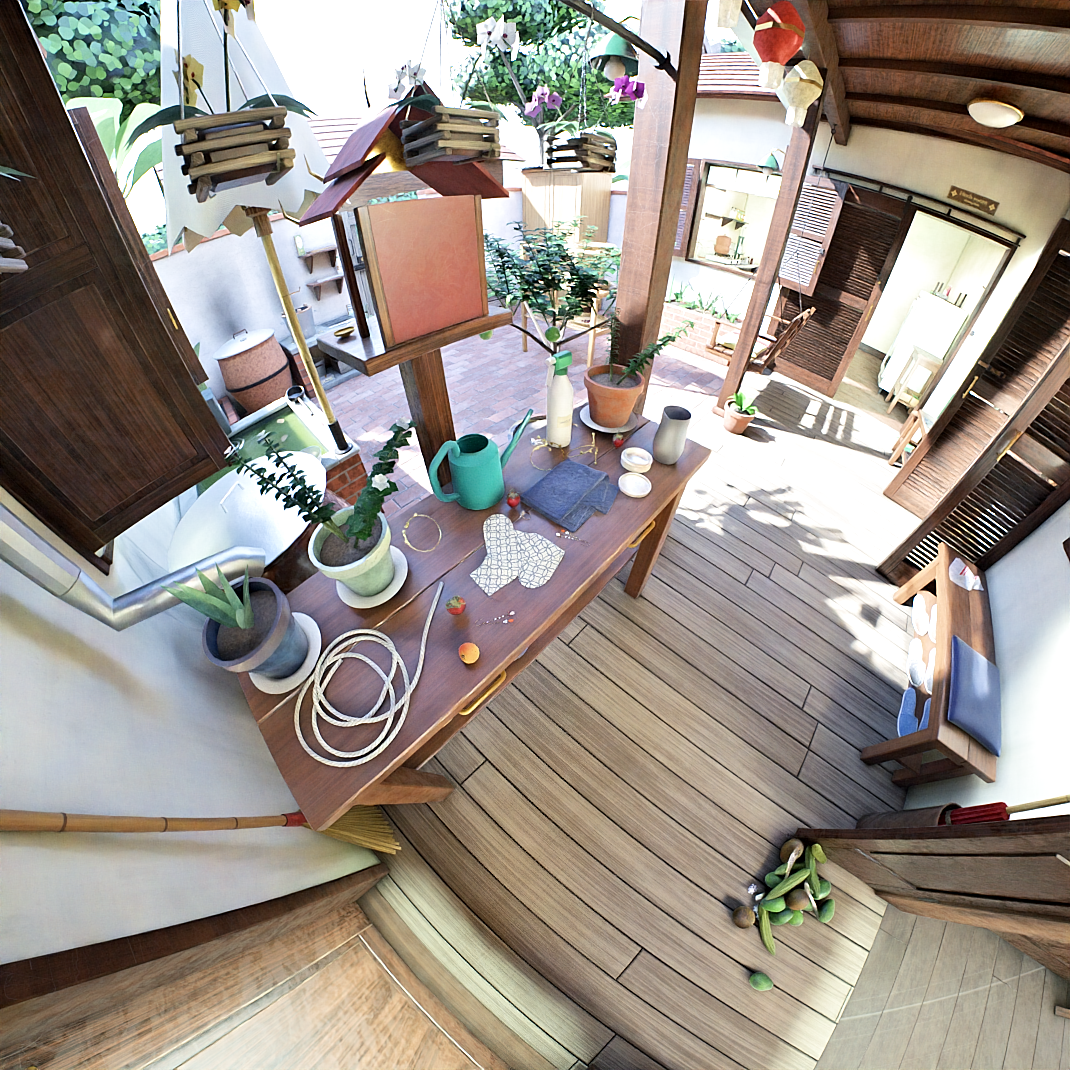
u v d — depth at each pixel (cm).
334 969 46.7
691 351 355.1
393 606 64.3
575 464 85.7
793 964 60.5
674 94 48.7
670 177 65.6
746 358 222.6
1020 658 72.6
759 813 96.9
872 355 474.2
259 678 51.0
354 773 44.6
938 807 61.3
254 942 35.5
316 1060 24.1
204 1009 19.9
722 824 95.9
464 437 75.8
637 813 100.7
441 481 119.4
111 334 39.5
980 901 36.5
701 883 83.5
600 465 92.0
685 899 80.5
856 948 59.0
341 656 56.5
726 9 38.9
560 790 106.4
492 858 90.8
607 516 80.2
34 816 14.7
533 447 96.6
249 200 57.0
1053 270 68.6
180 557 75.3
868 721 113.6
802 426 266.4
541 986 63.7
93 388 41.4
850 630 142.9
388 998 48.7
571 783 108.0
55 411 36.8
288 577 86.8
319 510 54.8
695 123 224.4
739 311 334.4
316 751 46.0
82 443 44.0
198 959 23.2
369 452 226.6
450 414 105.8
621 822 98.9
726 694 127.5
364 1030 35.9
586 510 80.1
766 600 156.4
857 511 199.4
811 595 156.9
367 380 303.0
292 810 71.5
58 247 24.4
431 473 68.9
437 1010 54.1
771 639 142.5
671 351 355.0
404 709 51.3
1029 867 25.4
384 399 275.5
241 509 83.2
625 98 223.1
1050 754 44.8
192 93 16.6
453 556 72.3
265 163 21.9
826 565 169.3
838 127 135.6
